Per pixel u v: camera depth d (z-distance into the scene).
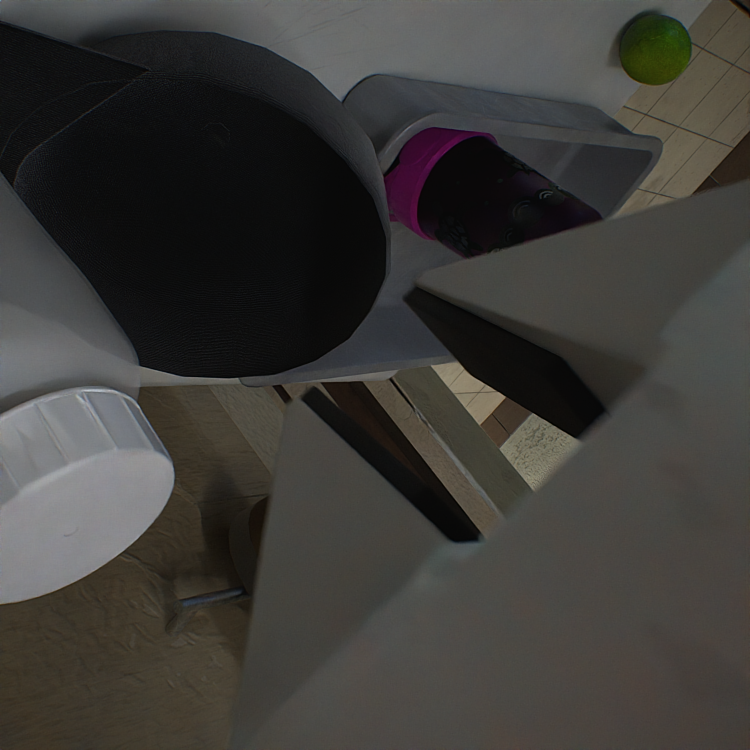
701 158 3.455
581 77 0.918
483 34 0.804
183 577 1.087
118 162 0.670
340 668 0.070
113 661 0.966
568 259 0.101
